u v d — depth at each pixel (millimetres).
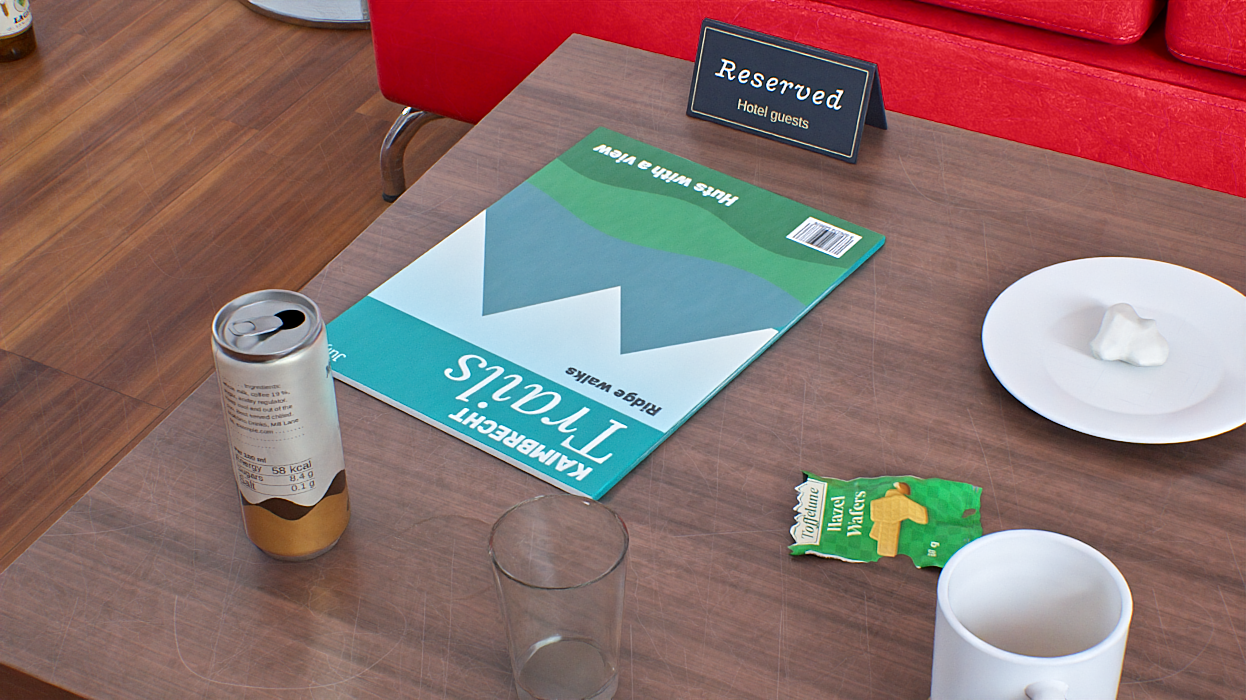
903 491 1105
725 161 1372
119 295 2027
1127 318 1186
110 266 2063
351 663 1043
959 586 954
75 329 1988
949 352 1216
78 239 2099
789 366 1210
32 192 2164
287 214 2123
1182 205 1321
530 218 1318
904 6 1753
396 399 1188
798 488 1123
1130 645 1039
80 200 2151
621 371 1201
